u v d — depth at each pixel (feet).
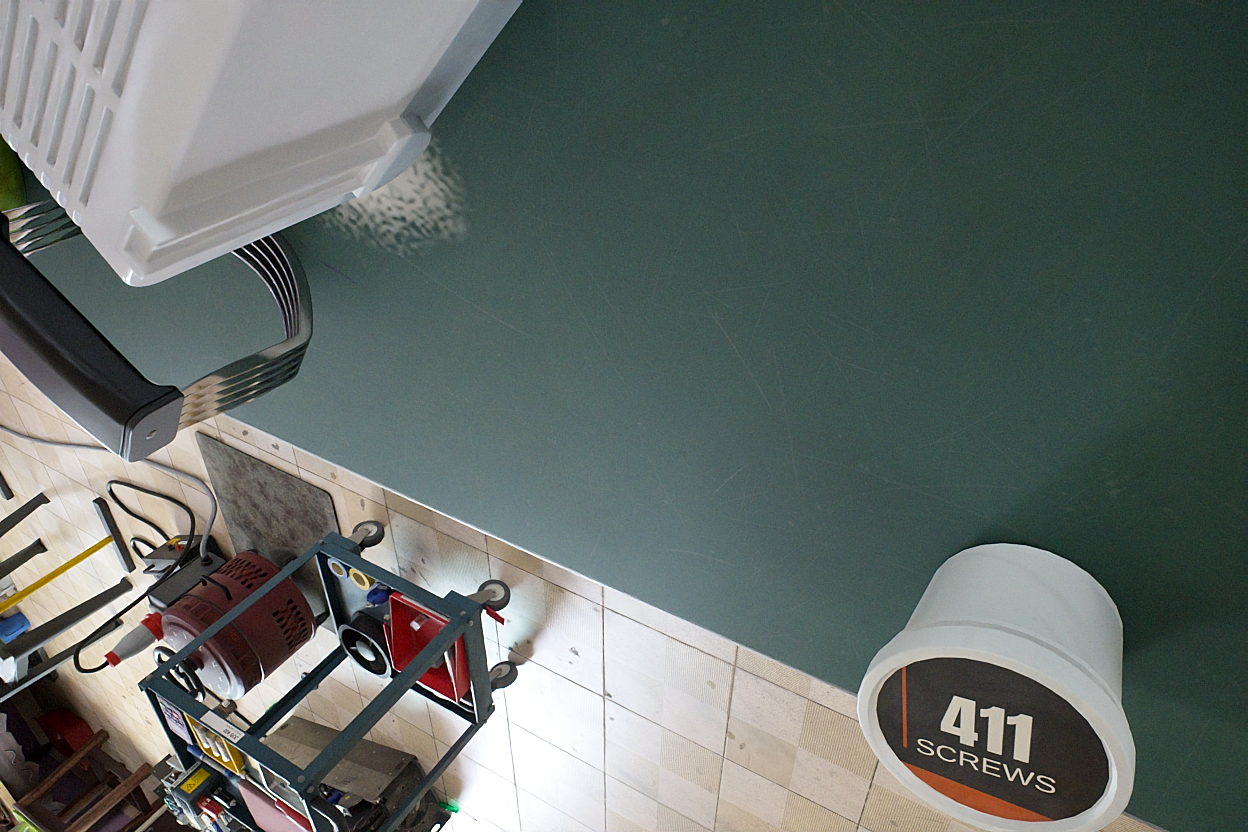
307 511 7.424
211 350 1.725
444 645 5.834
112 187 0.775
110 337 1.925
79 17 0.678
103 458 9.280
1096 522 0.940
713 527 1.247
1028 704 0.850
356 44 0.742
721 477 1.190
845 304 0.964
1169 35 0.696
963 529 1.032
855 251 0.926
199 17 0.607
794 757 5.725
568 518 1.408
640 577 1.390
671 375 1.144
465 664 6.254
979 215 0.842
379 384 1.489
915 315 0.928
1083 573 0.967
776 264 0.983
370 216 1.288
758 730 5.775
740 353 1.070
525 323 1.234
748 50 0.876
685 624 5.602
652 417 1.200
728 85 0.905
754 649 1.340
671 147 0.976
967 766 0.936
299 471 7.197
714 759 6.212
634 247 1.071
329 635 8.560
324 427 1.651
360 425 1.583
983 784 0.937
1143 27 0.702
